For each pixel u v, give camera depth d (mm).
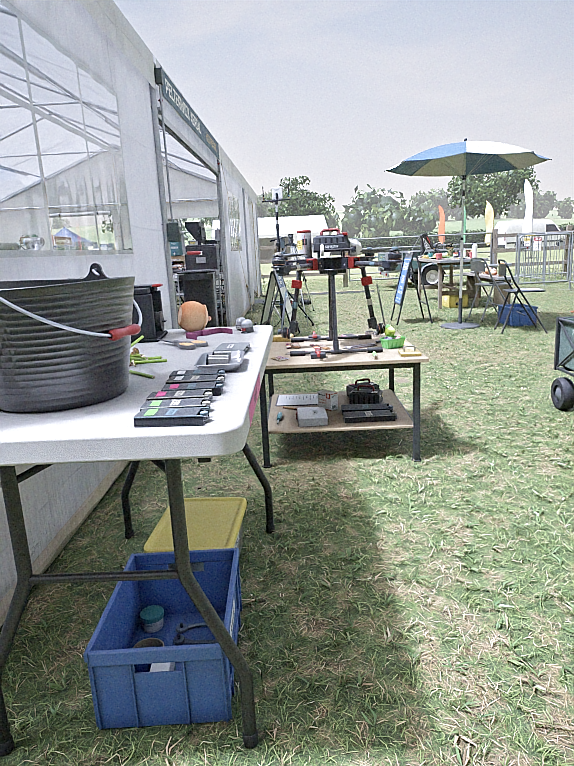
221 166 6751
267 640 1479
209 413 947
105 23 2550
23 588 1083
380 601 1617
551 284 11841
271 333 1874
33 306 924
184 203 12245
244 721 1149
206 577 1569
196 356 1479
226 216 6984
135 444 859
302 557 1850
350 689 1302
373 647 1434
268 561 1854
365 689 1299
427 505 2193
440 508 2163
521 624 1492
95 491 2282
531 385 3893
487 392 3771
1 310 921
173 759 1144
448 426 3117
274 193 7067
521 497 2221
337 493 2340
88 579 1082
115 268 2658
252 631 1517
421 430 3073
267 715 1240
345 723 1210
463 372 4377
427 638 1457
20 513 1058
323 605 1612
